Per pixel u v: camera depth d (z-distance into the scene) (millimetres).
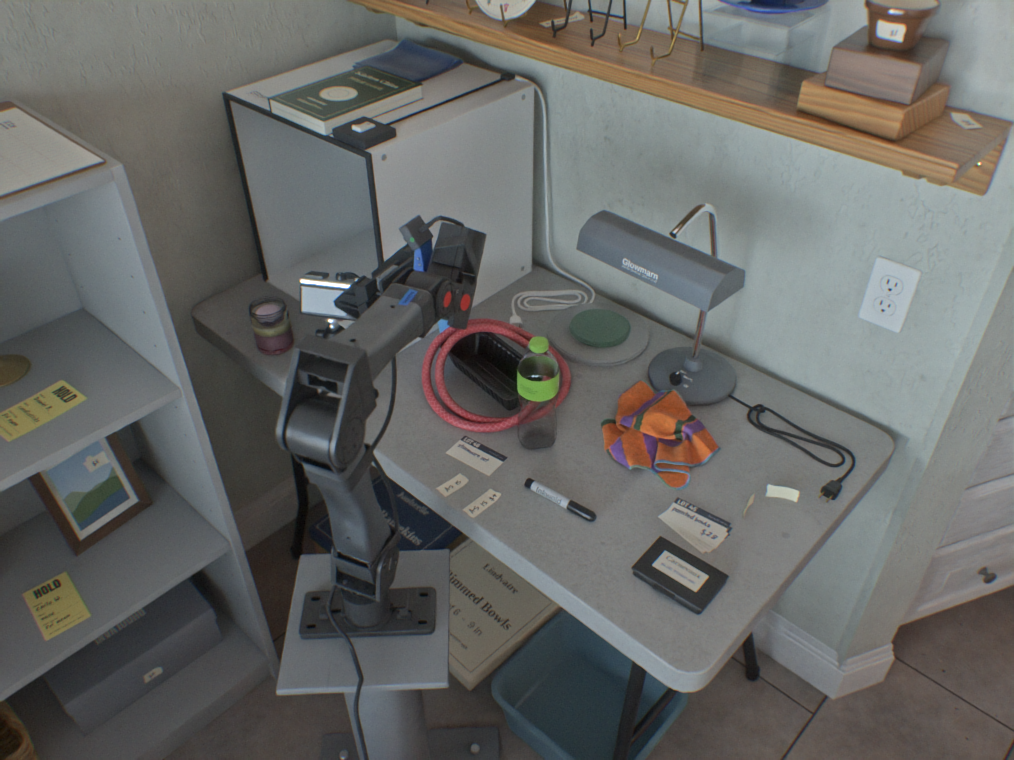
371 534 1081
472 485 1326
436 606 1229
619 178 1587
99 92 1427
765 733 1783
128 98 1467
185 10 1473
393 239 1451
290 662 1160
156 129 1528
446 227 1156
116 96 1451
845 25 1176
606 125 1549
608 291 1749
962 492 1502
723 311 1564
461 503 1297
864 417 1458
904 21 998
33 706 1747
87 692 1642
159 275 1660
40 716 1730
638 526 1259
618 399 1461
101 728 1709
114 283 1337
